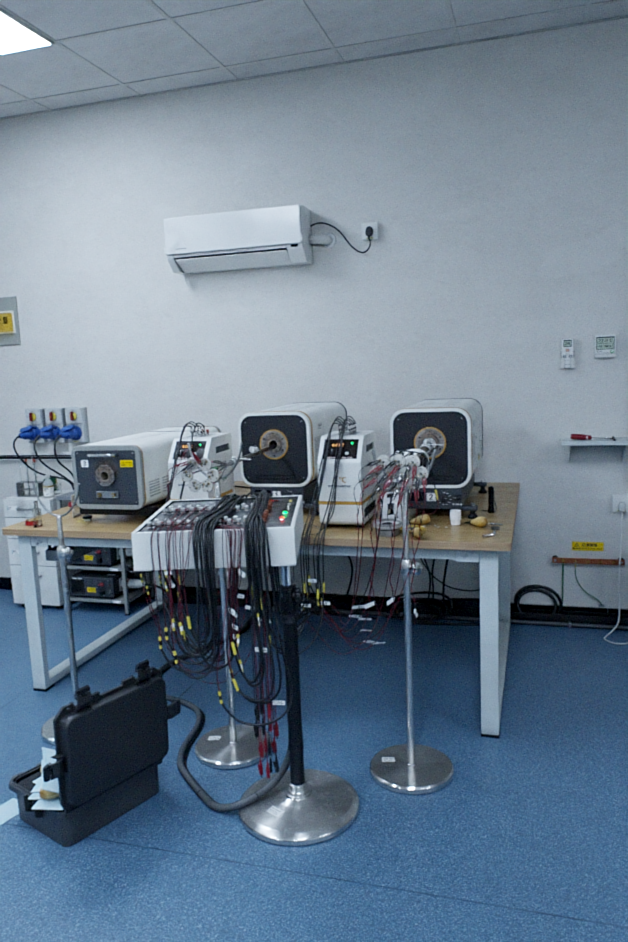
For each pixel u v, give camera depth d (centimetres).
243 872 215.5
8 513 457.4
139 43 357.3
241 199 419.1
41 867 221.5
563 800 243.1
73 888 211.9
